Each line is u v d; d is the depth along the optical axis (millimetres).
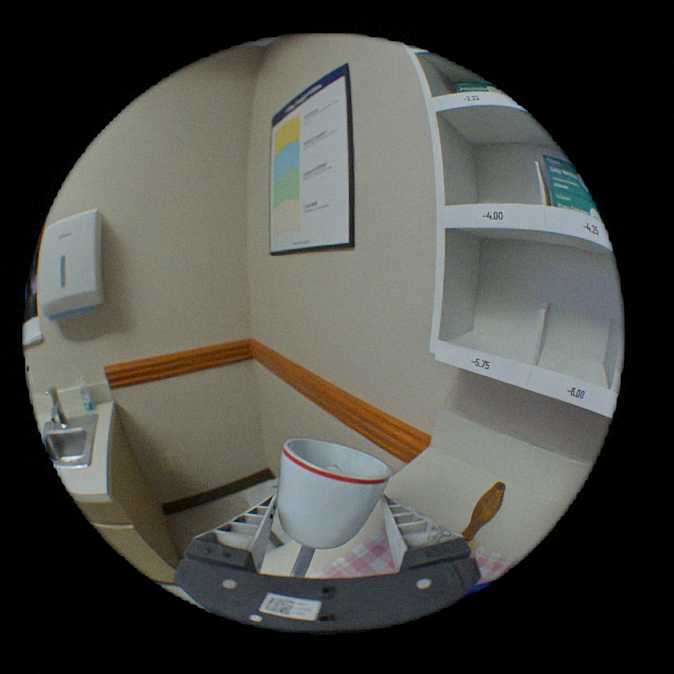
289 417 987
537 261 259
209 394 1083
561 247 223
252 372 1200
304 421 888
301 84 572
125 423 849
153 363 875
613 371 119
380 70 353
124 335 809
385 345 531
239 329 1116
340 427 714
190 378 1015
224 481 1208
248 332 1147
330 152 536
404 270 461
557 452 246
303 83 563
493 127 205
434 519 282
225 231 979
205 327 1018
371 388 586
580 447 212
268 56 692
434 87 205
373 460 186
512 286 297
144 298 836
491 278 321
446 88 223
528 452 286
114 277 742
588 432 202
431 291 423
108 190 627
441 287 272
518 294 292
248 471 1294
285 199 732
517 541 186
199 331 1005
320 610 52
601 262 166
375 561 228
